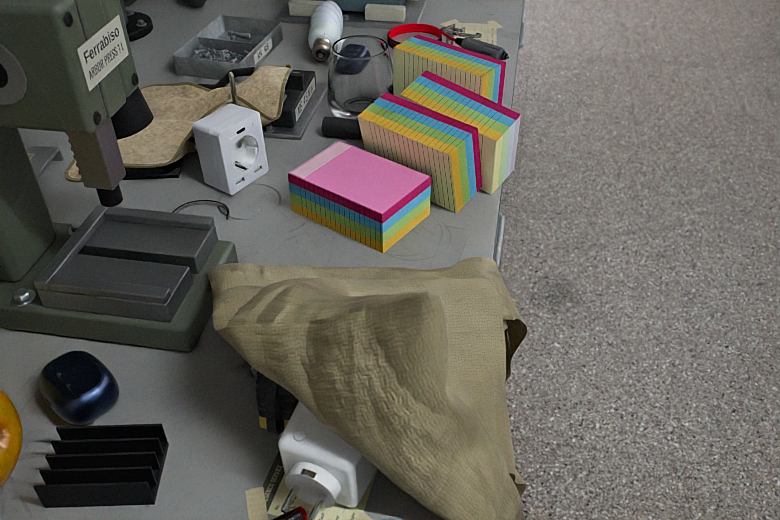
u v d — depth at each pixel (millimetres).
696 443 1633
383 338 426
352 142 879
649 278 2055
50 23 467
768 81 2960
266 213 771
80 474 506
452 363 592
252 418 568
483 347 617
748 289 2017
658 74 3015
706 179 2428
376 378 432
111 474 507
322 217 748
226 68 989
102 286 598
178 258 643
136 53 1075
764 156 2533
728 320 1926
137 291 593
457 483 483
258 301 506
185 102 920
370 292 593
